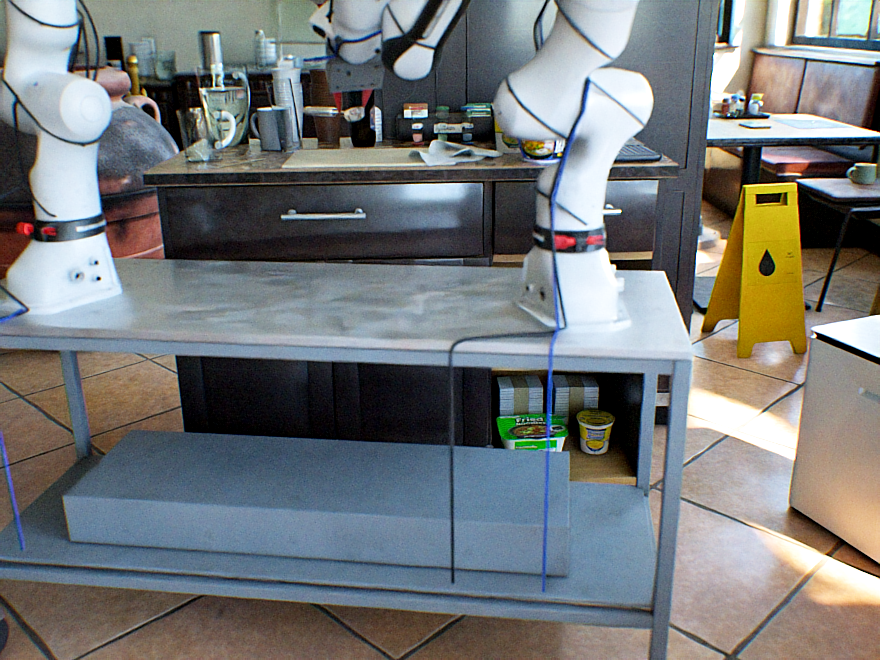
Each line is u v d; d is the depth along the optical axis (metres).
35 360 3.161
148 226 3.156
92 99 1.449
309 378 1.967
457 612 1.510
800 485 2.106
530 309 1.455
